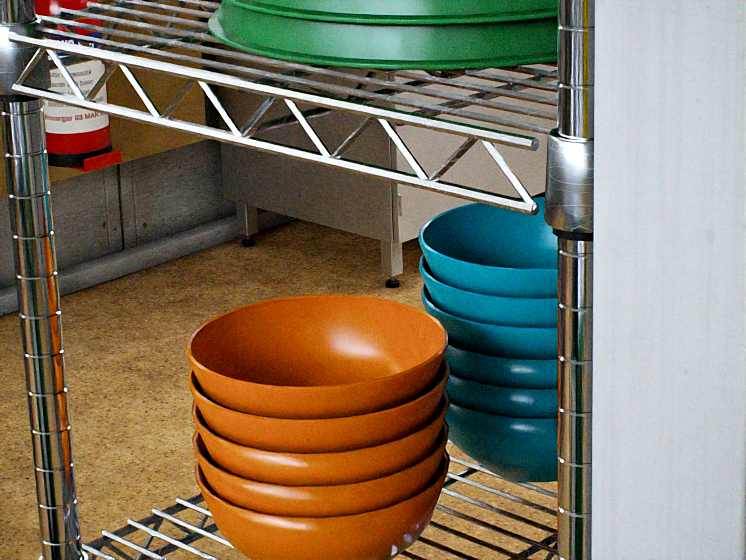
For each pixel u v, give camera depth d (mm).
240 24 1059
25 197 1157
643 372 825
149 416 3816
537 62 995
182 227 4792
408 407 1148
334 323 1271
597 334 838
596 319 836
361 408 1138
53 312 1185
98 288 4545
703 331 797
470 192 892
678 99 776
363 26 1001
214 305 4409
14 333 4279
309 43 1017
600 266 827
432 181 908
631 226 809
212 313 4360
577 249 863
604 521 863
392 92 1068
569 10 831
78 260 4576
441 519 3348
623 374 833
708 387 803
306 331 1271
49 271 1176
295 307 1270
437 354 1167
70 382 3997
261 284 4535
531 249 1392
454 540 3272
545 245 1392
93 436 3732
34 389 1198
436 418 1181
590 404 886
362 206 4444
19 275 1178
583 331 875
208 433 1170
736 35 749
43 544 1236
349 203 4471
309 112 1026
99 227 4602
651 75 782
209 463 1179
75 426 3780
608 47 794
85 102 1079
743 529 810
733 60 753
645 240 806
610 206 814
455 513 1300
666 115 782
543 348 1266
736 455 802
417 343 1237
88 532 3344
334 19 997
